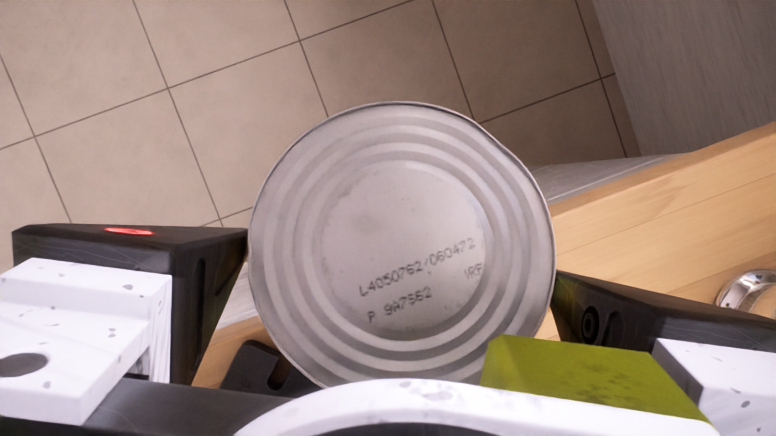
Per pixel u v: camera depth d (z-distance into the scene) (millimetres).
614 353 69
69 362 67
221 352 271
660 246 279
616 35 1121
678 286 281
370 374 123
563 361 65
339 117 135
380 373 123
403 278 127
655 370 66
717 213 279
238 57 1133
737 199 279
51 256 85
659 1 953
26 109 1118
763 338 88
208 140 1142
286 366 273
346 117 135
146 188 1143
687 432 54
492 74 1163
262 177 1154
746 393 75
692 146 1010
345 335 124
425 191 132
